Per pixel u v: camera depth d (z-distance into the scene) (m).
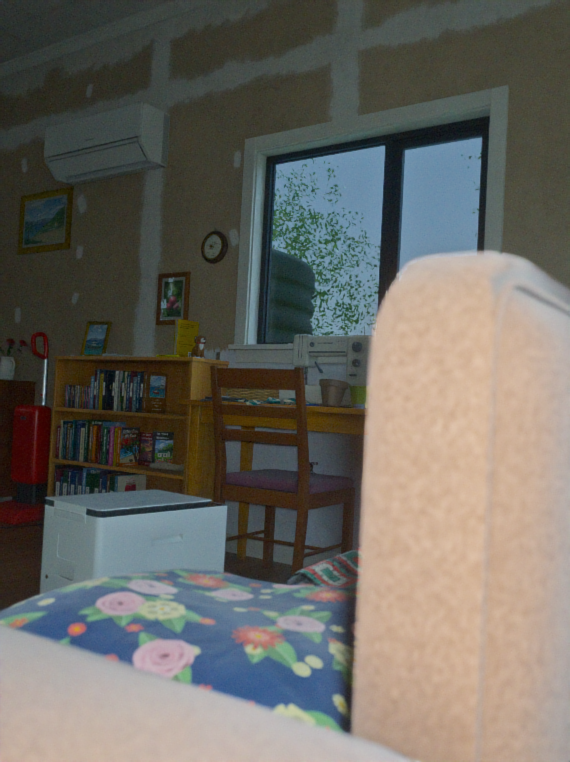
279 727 0.288
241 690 0.543
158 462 3.735
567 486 0.351
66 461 3.880
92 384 3.853
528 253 2.825
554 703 0.345
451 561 0.314
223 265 3.699
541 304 0.373
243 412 2.847
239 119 3.692
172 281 3.883
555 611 0.342
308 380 3.370
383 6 3.252
